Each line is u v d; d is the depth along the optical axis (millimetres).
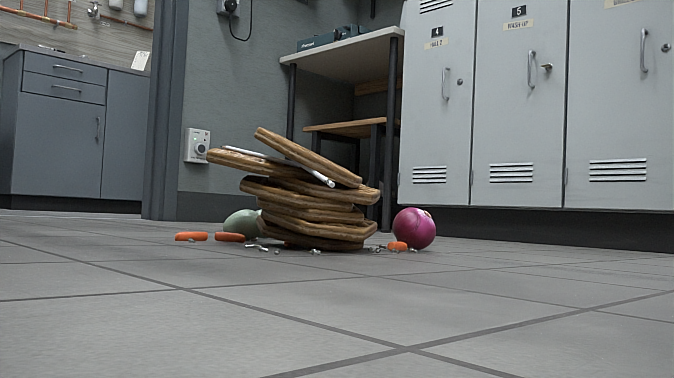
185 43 2124
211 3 2217
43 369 186
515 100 1641
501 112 1672
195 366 198
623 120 1418
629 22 1423
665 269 805
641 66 1366
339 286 437
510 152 1641
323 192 798
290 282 447
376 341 251
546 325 312
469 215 1783
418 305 361
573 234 1537
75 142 2992
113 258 573
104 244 761
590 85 1484
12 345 214
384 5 2689
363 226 864
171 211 2084
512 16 1664
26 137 2824
